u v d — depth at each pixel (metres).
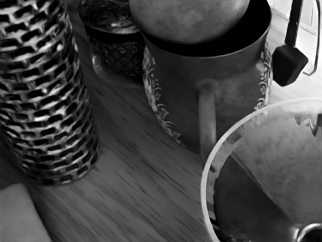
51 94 0.365
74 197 0.424
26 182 0.430
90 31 0.475
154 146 0.463
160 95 0.397
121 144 0.463
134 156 0.455
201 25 0.358
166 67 0.379
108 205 0.421
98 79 0.515
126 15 0.459
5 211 0.374
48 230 0.402
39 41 0.336
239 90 0.392
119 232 0.405
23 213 0.374
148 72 0.400
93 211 0.416
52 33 0.341
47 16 0.331
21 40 0.326
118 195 0.428
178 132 0.417
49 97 0.367
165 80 0.387
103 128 0.474
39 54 0.341
